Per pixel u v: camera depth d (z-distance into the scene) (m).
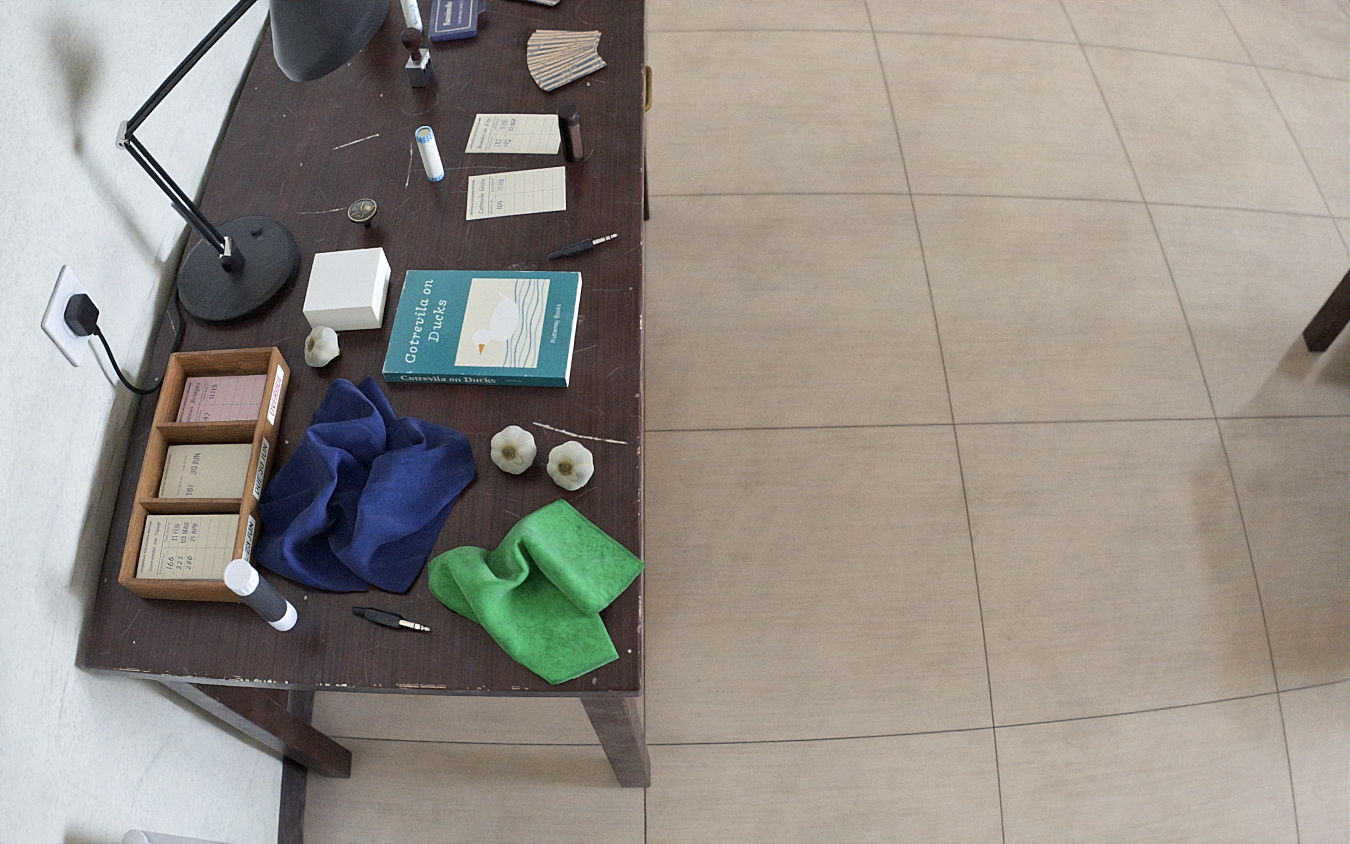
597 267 1.190
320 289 1.133
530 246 1.209
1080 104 2.378
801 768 1.621
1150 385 1.963
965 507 1.844
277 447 1.083
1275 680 1.641
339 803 1.600
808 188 2.233
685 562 1.809
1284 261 2.127
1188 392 1.953
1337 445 1.879
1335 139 2.350
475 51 1.398
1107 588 1.753
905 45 2.484
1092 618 1.726
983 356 2.005
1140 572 1.765
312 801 1.600
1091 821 1.545
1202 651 1.681
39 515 0.915
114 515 1.045
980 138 2.311
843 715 1.663
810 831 1.568
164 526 1.005
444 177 1.272
